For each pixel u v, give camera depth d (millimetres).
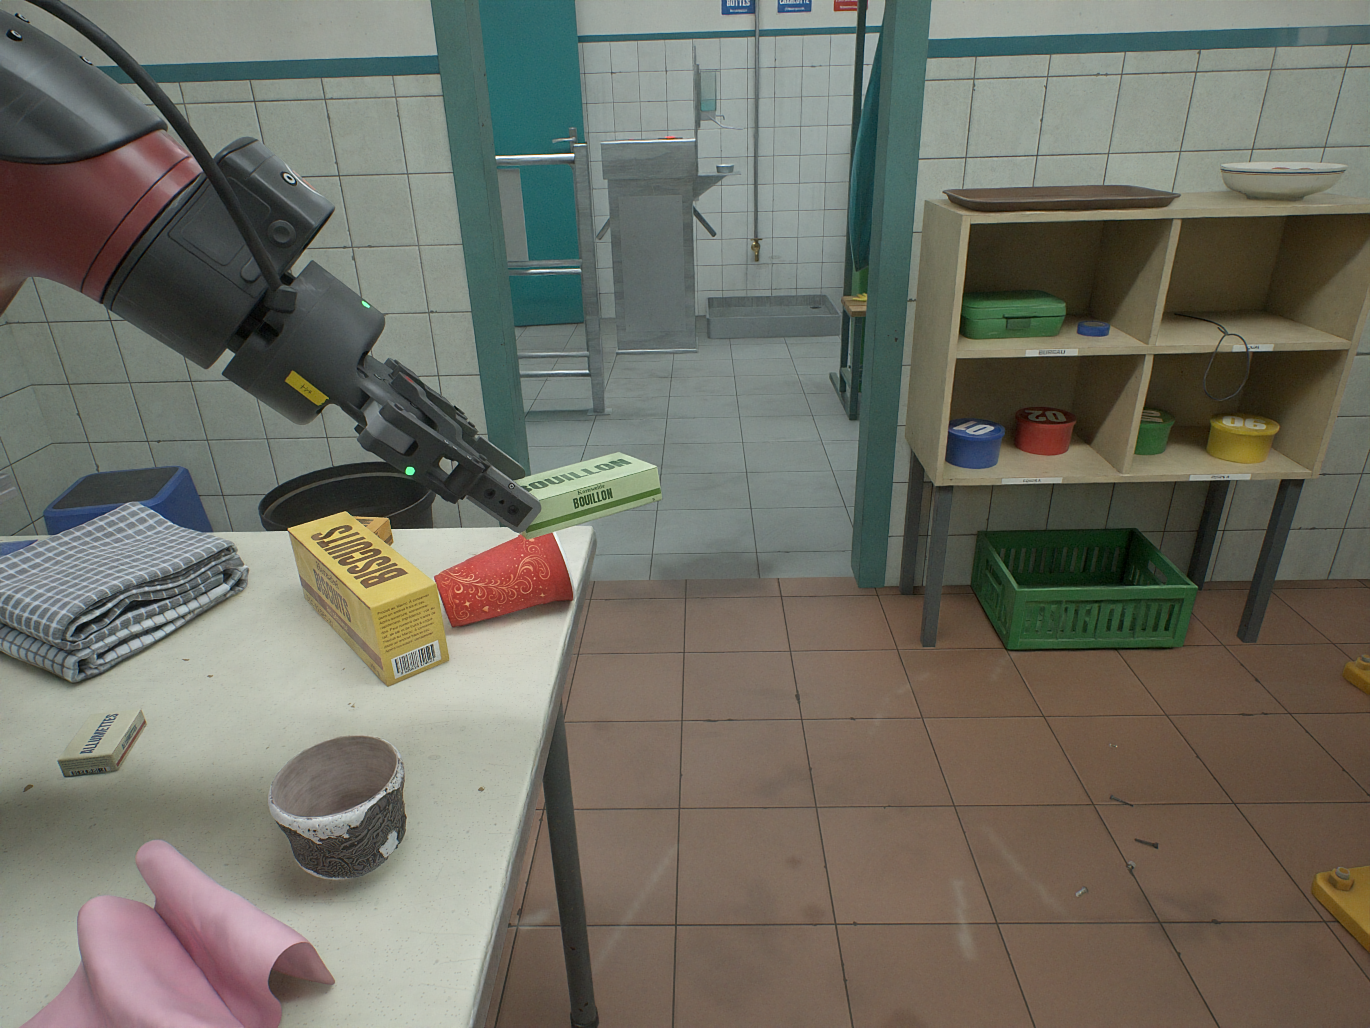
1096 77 1774
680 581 2345
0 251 383
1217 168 1843
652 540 2573
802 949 1314
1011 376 2036
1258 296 1949
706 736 1765
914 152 1835
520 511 476
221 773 605
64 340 2044
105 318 2020
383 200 1898
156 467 2039
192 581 778
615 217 4251
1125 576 2225
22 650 712
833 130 4881
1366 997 1219
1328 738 1707
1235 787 1594
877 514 2195
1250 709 1794
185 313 401
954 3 1728
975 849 1480
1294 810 1539
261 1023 431
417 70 1789
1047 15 1735
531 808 590
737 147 4927
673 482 2967
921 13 1726
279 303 408
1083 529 2187
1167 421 1899
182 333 408
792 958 1300
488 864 525
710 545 2533
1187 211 1598
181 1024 390
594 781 1655
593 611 2218
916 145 1829
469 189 1881
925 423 1906
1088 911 1361
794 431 3397
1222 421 1889
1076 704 1824
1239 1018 1197
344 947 476
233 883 518
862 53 3192
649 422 3542
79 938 434
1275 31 1734
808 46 4706
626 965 1298
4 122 353
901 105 1797
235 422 2124
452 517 2224
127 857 538
